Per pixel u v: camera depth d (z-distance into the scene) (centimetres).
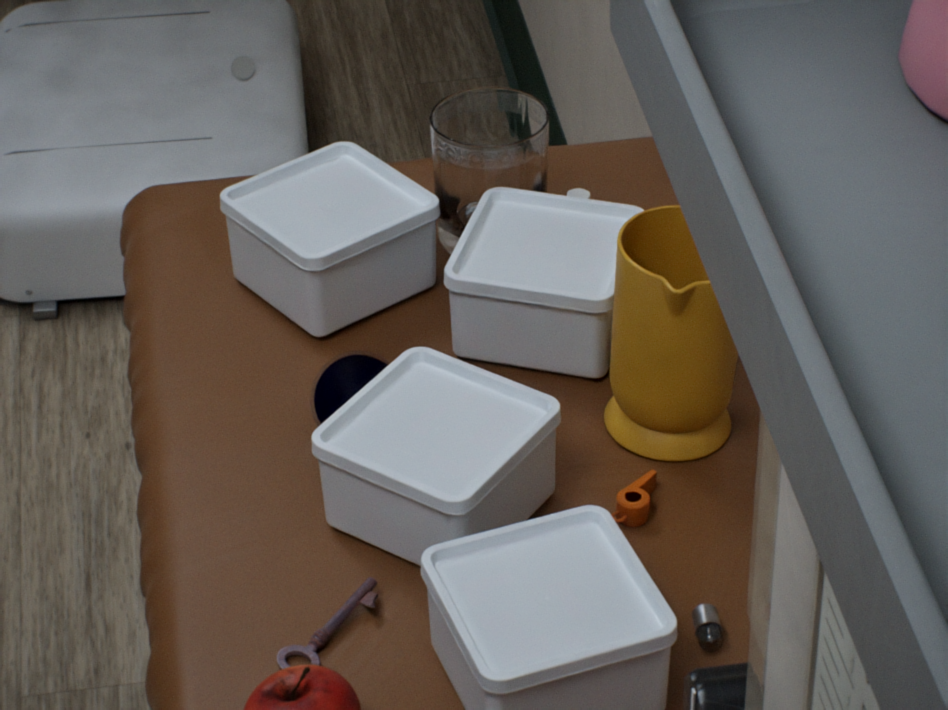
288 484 155.6
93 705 206.5
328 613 145.9
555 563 139.1
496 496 146.2
